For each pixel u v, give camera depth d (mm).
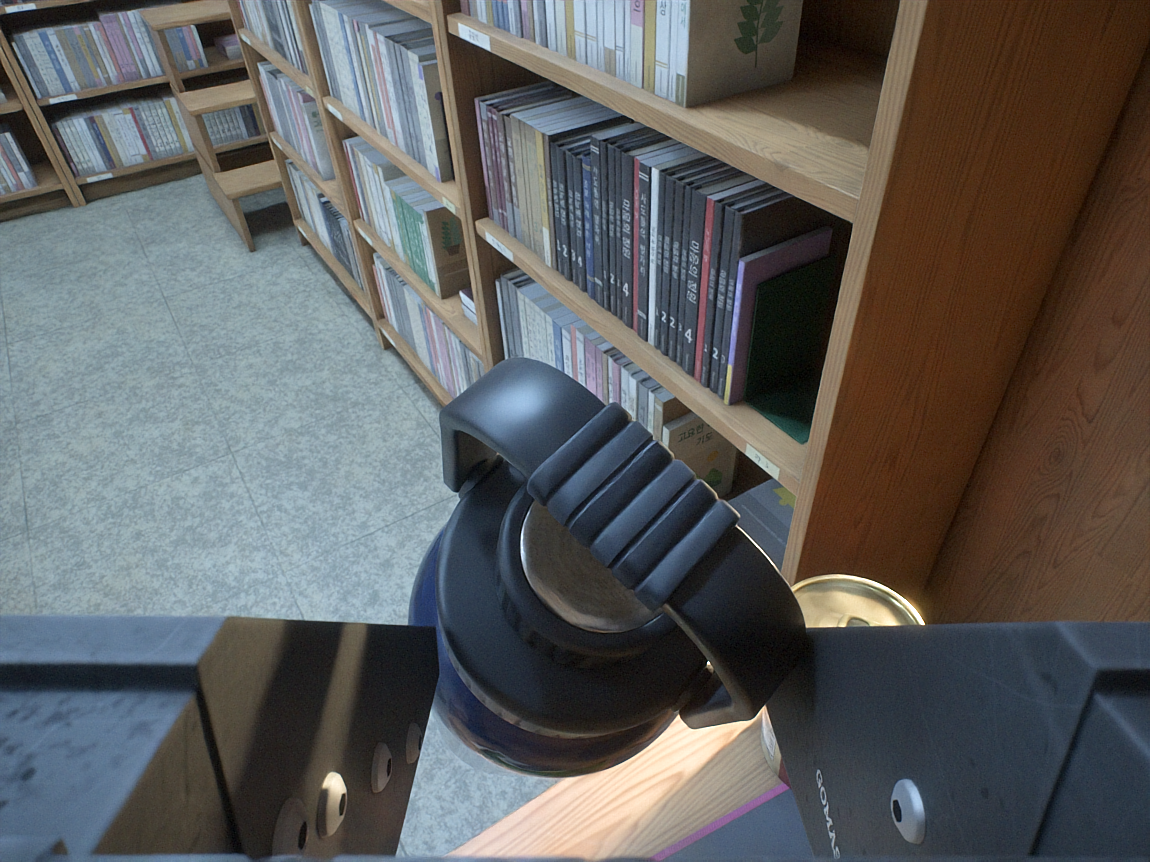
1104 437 807
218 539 1683
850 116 700
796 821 447
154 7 2853
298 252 2682
